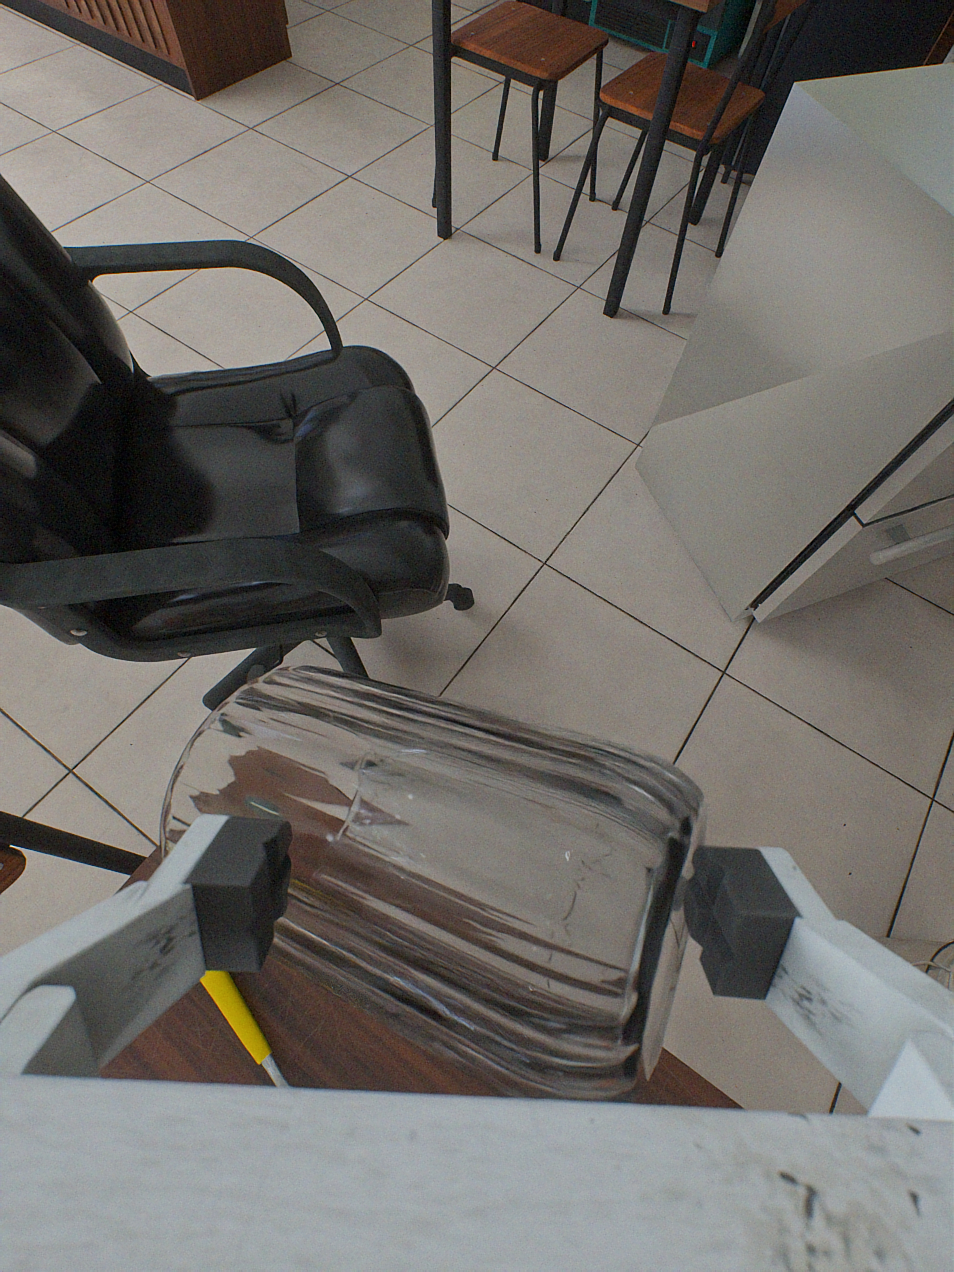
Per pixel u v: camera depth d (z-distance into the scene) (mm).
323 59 2503
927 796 1237
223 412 902
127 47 2305
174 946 79
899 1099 64
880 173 762
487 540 1456
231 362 1672
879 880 1156
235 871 82
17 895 1051
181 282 1811
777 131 879
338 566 673
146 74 2354
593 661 1327
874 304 823
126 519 821
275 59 2444
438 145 1751
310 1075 361
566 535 1478
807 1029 81
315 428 885
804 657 1366
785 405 1026
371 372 918
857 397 892
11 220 652
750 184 2274
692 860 99
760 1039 1025
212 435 891
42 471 601
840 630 1405
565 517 1503
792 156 869
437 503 839
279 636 793
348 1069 364
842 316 874
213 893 80
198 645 772
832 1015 78
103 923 71
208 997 376
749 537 1223
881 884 1152
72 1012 61
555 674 1307
